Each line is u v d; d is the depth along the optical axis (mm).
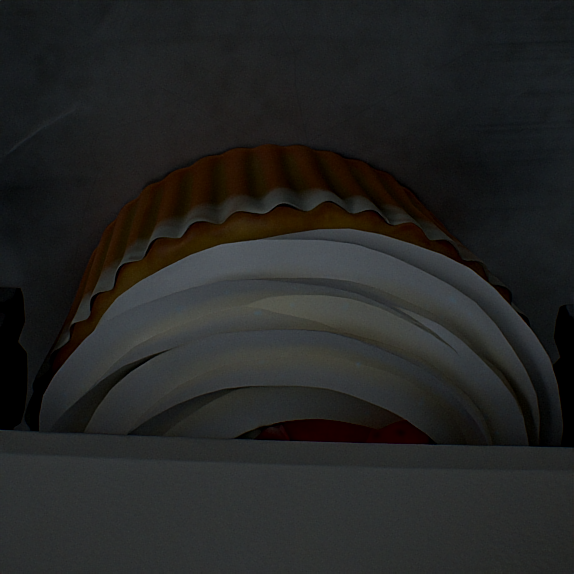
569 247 193
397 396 147
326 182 167
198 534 105
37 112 177
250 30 173
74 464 113
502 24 175
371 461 115
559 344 166
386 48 176
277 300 148
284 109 179
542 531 106
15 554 102
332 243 148
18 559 101
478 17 174
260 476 112
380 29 174
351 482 112
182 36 173
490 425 154
